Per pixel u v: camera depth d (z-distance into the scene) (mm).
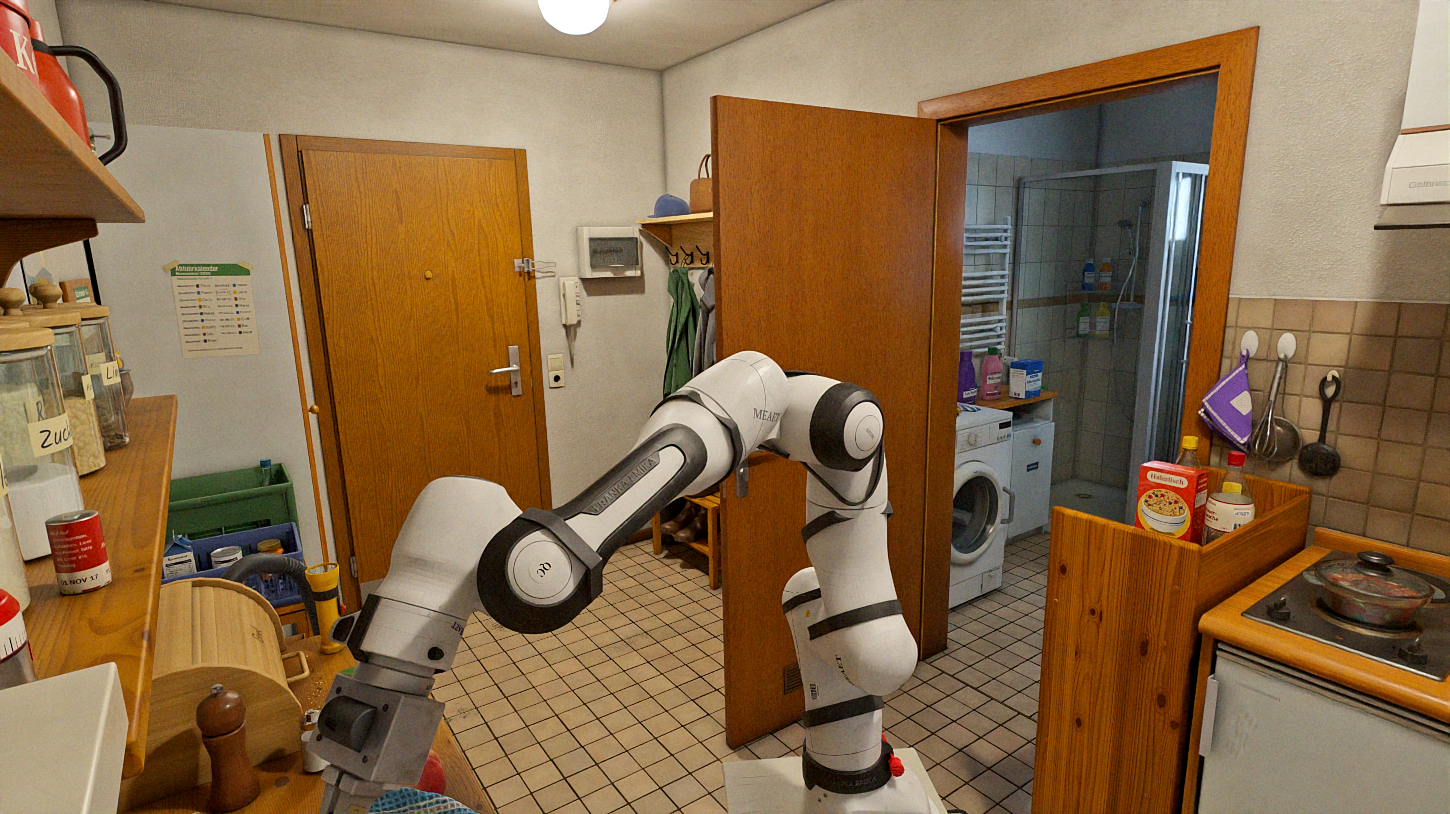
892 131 2341
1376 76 1569
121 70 2610
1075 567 1617
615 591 3539
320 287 3043
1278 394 1788
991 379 3766
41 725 157
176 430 2395
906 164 2396
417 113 3176
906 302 2496
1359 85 1594
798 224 2197
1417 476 1599
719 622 3219
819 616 1026
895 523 2640
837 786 1049
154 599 476
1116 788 1608
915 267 2493
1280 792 1371
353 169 3046
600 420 3905
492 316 3467
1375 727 1240
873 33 2649
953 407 2756
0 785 139
